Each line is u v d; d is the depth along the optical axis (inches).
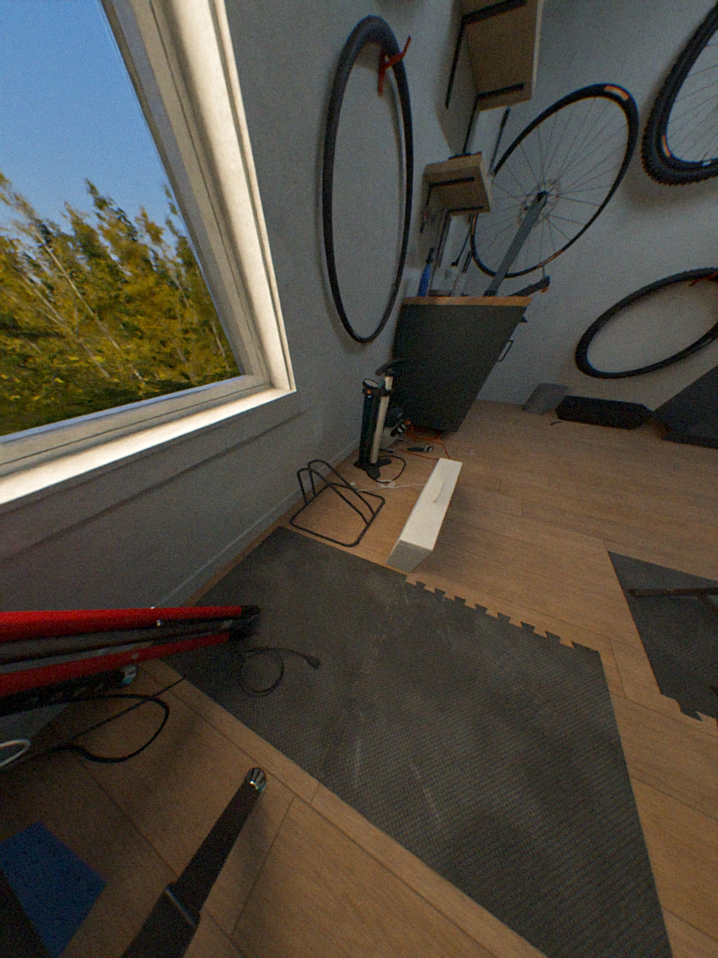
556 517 41.71
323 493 46.22
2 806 17.25
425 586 31.16
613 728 20.70
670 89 39.31
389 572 32.51
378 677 23.33
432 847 16.04
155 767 18.78
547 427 72.97
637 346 65.82
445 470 35.70
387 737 20.10
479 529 39.24
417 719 21.00
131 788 17.96
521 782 18.28
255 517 35.29
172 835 16.40
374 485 48.46
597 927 14.04
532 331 72.27
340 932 13.93
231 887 14.96
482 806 17.38
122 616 13.58
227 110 13.48
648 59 39.58
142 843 16.14
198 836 16.38
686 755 19.62
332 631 26.56
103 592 20.09
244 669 23.72
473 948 13.63
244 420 24.03
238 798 15.54
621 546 36.79
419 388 55.95
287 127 16.18
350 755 19.27
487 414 81.16
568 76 43.00
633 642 26.22
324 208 20.65
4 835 16.32
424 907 14.54
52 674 10.95
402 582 31.36
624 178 48.21
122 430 18.24
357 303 32.72
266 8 12.84
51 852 15.37
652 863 15.78
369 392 37.06
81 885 14.41
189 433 19.33
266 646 25.01
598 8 38.27
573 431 70.84
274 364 26.62
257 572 32.28
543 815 17.11
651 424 75.86
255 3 12.02
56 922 12.67
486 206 41.91
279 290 20.67
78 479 14.48
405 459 56.79
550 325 69.61
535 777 18.49
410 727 20.59
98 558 18.45
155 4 11.47
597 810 17.31
